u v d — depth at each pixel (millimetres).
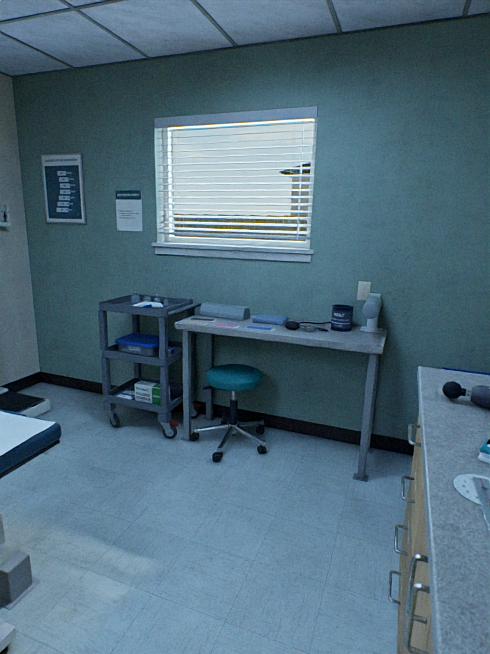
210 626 1480
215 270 2858
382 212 2404
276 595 1611
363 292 2530
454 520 704
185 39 2408
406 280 2435
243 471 2421
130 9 2088
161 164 2889
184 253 2901
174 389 3077
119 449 2621
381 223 2419
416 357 2507
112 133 2918
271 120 2513
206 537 1901
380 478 2388
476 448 940
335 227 2515
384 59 2241
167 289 3026
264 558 1790
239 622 1498
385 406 2636
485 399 1135
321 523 2011
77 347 3451
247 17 2138
